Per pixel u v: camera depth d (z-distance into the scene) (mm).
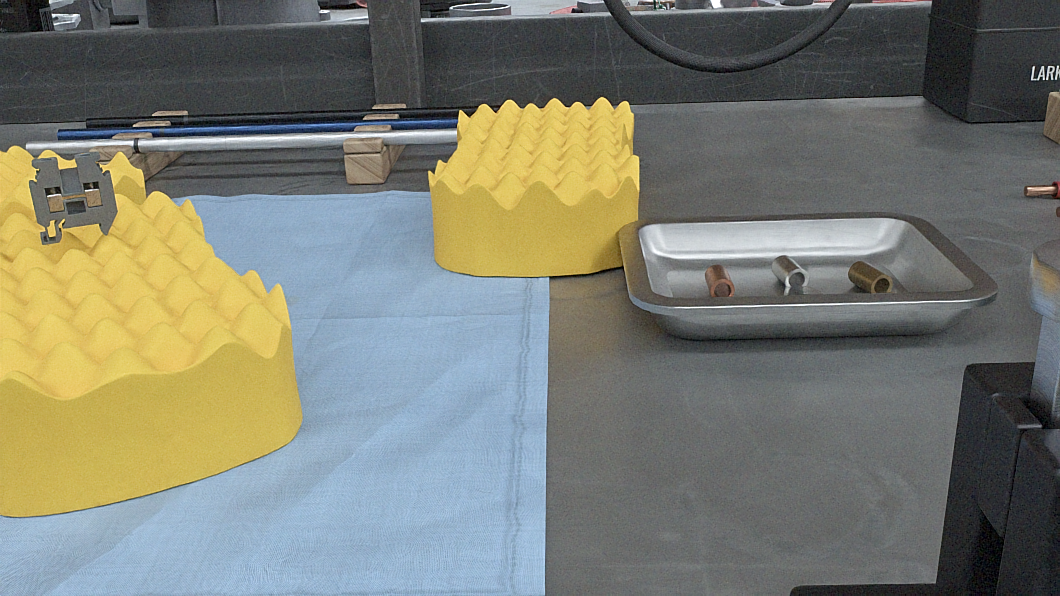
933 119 762
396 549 284
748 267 473
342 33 1037
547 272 477
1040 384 193
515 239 473
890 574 268
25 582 277
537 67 1046
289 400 340
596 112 609
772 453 327
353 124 687
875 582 265
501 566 276
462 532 291
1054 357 187
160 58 1050
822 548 279
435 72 1050
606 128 559
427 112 719
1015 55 723
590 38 1034
